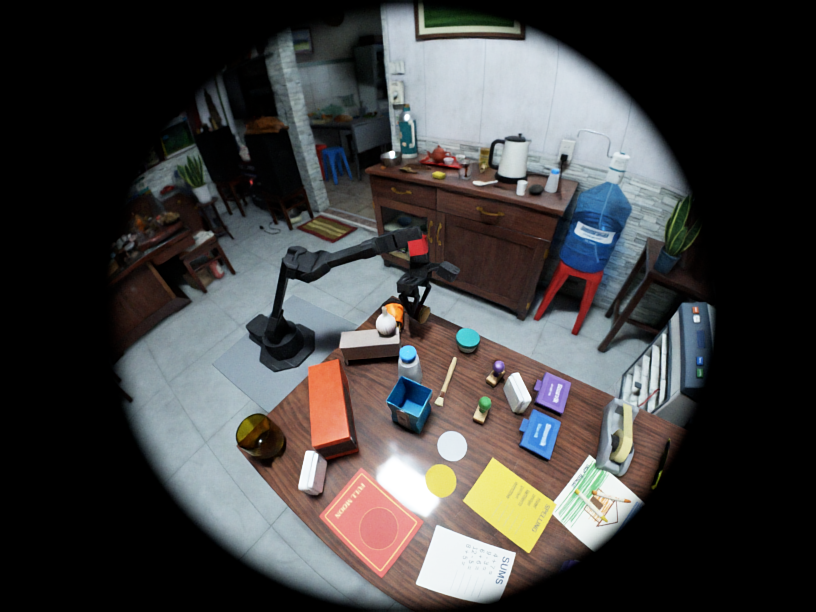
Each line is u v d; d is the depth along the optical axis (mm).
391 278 2146
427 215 1651
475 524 444
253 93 2321
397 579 387
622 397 985
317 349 959
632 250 1448
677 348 688
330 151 3438
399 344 677
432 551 416
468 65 1348
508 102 1367
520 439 547
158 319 1905
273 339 869
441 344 737
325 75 3648
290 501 482
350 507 473
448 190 1459
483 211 1384
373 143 3575
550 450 508
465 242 1618
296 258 681
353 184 3682
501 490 479
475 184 1381
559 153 1360
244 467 1187
